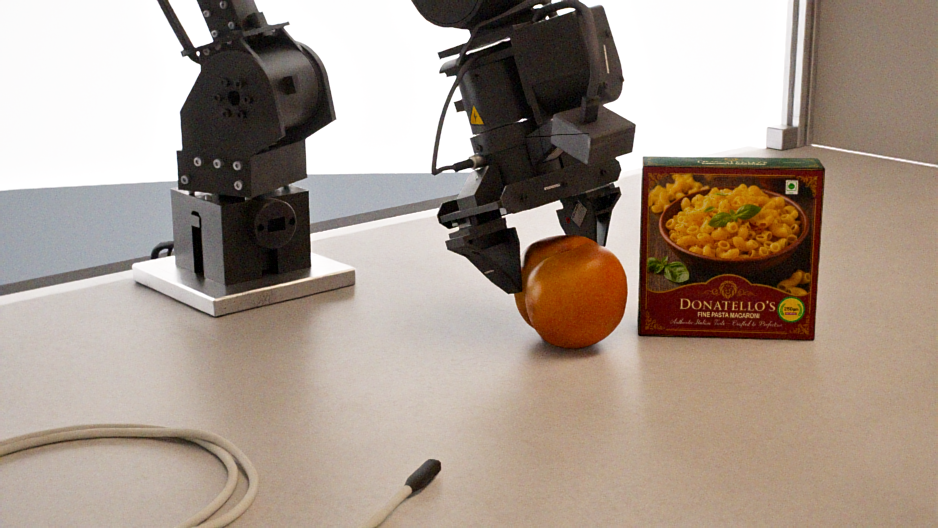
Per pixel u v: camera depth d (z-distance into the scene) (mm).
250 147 1098
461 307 1116
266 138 1090
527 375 966
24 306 1125
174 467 820
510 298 1138
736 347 1019
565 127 952
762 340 1034
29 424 885
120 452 842
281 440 858
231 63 1087
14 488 794
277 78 1089
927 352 1007
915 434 862
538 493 783
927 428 871
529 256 1021
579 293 980
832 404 911
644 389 938
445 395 930
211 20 1114
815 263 1016
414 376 965
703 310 1034
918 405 908
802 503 769
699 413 897
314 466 821
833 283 1174
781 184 1003
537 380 956
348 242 1312
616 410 902
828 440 854
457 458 831
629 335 1047
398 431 871
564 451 840
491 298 1139
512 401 919
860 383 947
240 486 795
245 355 1009
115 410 908
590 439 857
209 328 1068
